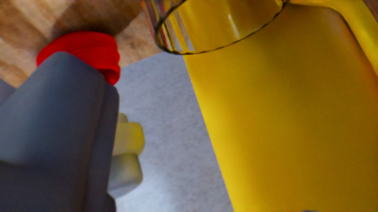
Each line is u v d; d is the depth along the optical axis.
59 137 0.055
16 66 0.369
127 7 0.360
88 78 0.066
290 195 0.246
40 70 0.068
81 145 0.056
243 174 0.268
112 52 0.363
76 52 0.343
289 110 0.262
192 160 1.205
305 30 0.288
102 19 0.360
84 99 0.062
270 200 0.252
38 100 0.060
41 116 0.057
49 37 0.352
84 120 0.059
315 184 0.243
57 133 0.055
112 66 0.356
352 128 0.255
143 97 1.288
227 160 0.282
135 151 0.330
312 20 0.295
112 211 0.053
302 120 0.258
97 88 0.065
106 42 0.361
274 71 0.274
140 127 0.341
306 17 0.295
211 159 1.205
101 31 0.374
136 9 0.367
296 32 0.286
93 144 0.058
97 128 0.060
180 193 1.168
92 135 0.058
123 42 0.404
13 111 0.064
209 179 1.182
